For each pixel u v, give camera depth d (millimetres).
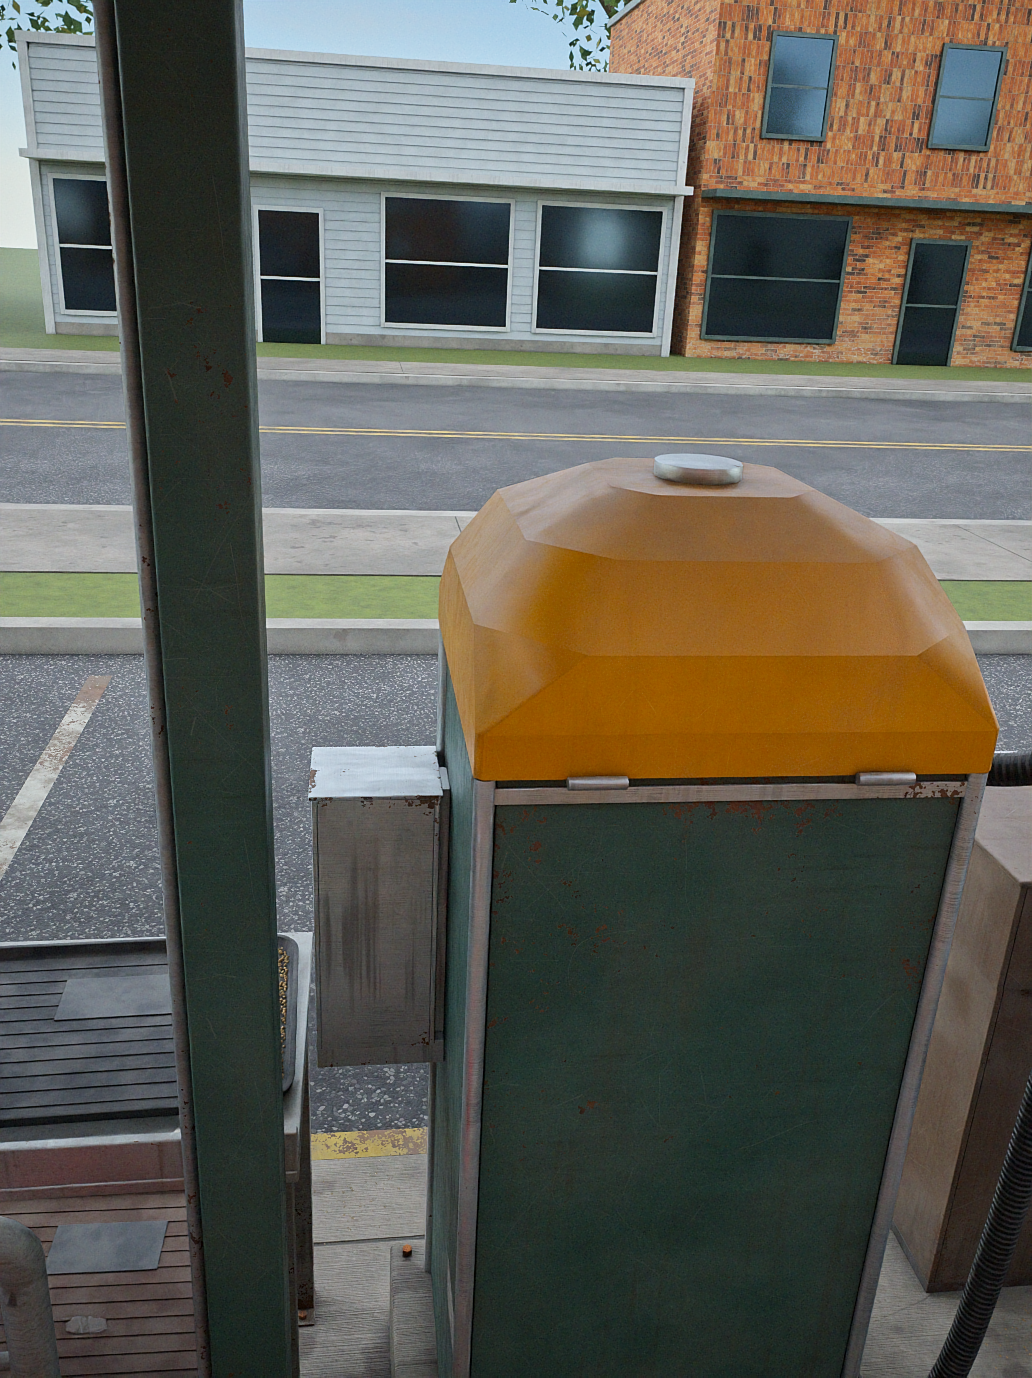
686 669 1114
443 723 1643
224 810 1137
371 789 1535
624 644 1103
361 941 1598
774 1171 1383
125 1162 1403
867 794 1199
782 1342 1496
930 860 1244
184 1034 1272
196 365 980
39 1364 1072
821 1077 1338
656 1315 1448
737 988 1275
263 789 1135
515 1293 1403
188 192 931
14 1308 1041
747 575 1134
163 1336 1757
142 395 1022
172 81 901
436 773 1590
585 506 1209
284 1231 1398
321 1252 2297
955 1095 2153
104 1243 1909
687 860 1204
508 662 1133
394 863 1559
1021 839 2055
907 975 1298
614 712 1118
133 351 1004
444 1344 1718
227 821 1142
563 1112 1308
